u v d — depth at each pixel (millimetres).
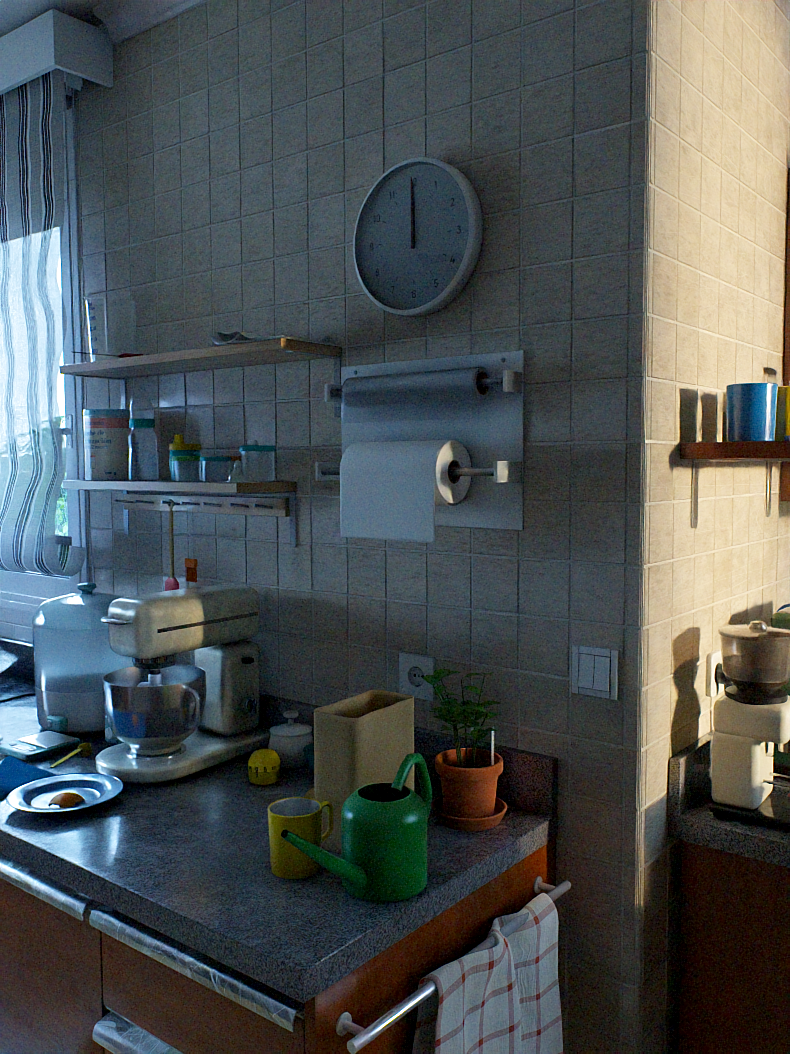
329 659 1915
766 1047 1528
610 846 1540
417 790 1716
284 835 1158
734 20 1703
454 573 1707
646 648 1498
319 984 1129
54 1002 1501
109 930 1356
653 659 1522
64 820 1578
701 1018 1594
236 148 2002
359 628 1859
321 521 1908
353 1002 1183
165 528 2228
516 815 1592
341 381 1844
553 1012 1471
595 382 1512
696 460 1615
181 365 1994
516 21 1563
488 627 1667
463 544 1690
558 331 1547
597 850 1555
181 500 2159
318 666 1936
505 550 1635
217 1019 1244
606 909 1551
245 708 1931
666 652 1565
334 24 1812
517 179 1579
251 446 1883
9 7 2190
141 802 1661
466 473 1586
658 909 1586
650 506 1488
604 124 1476
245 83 1974
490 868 1431
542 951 1447
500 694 1659
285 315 1939
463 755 1623
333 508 1885
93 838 1502
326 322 1869
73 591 2502
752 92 1796
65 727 2048
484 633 1673
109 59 2245
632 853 1516
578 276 1519
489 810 1548
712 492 1708
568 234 1526
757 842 1503
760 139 1845
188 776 1799
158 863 1407
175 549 2209
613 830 1535
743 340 1811
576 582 1552
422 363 1718
